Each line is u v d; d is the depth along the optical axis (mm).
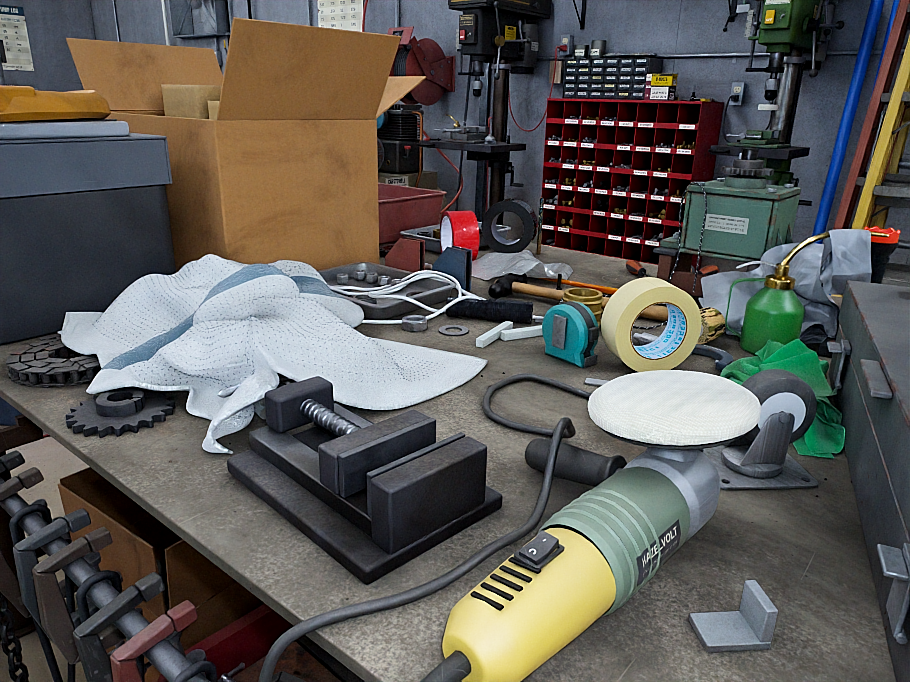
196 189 1154
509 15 3624
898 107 2221
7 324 931
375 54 1189
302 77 1120
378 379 788
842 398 759
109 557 1144
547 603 398
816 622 468
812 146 3176
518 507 593
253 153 1126
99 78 1420
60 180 944
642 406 510
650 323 1100
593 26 3715
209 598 1137
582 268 1455
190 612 641
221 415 657
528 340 1008
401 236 1685
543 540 428
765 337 952
